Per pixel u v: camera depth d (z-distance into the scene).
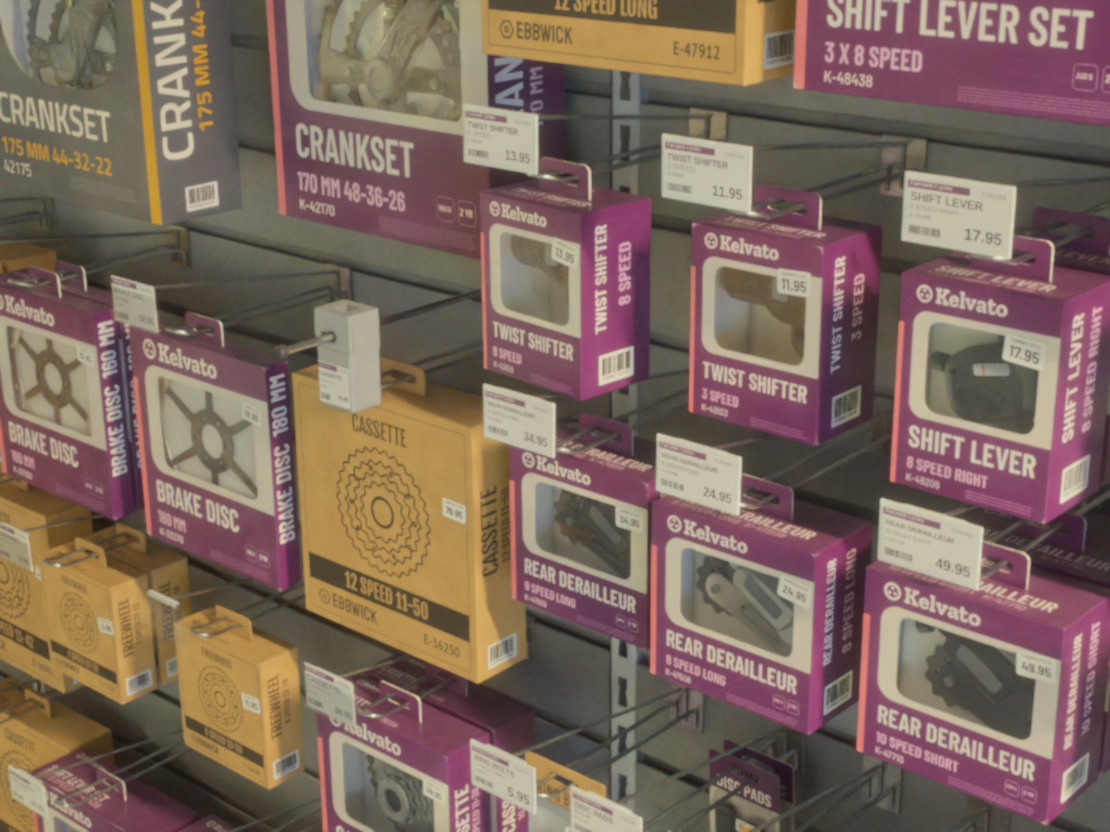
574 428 1.395
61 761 2.088
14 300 1.801
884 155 1.282
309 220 1.566
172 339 1.633
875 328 1.193
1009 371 1.040
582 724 1.659
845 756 1.454
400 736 1.547
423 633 1.501
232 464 1.629
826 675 1.213
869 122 1.300
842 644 1.220
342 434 1.506
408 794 1.578
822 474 1.263
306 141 1.541
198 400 1.643
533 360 1.287
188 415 1.656
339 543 1.548
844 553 1.195
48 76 1.701
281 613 1.941
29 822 2.228
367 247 1.690
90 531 2.063
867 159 1.295
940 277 1.052
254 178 1.778
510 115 1.197
